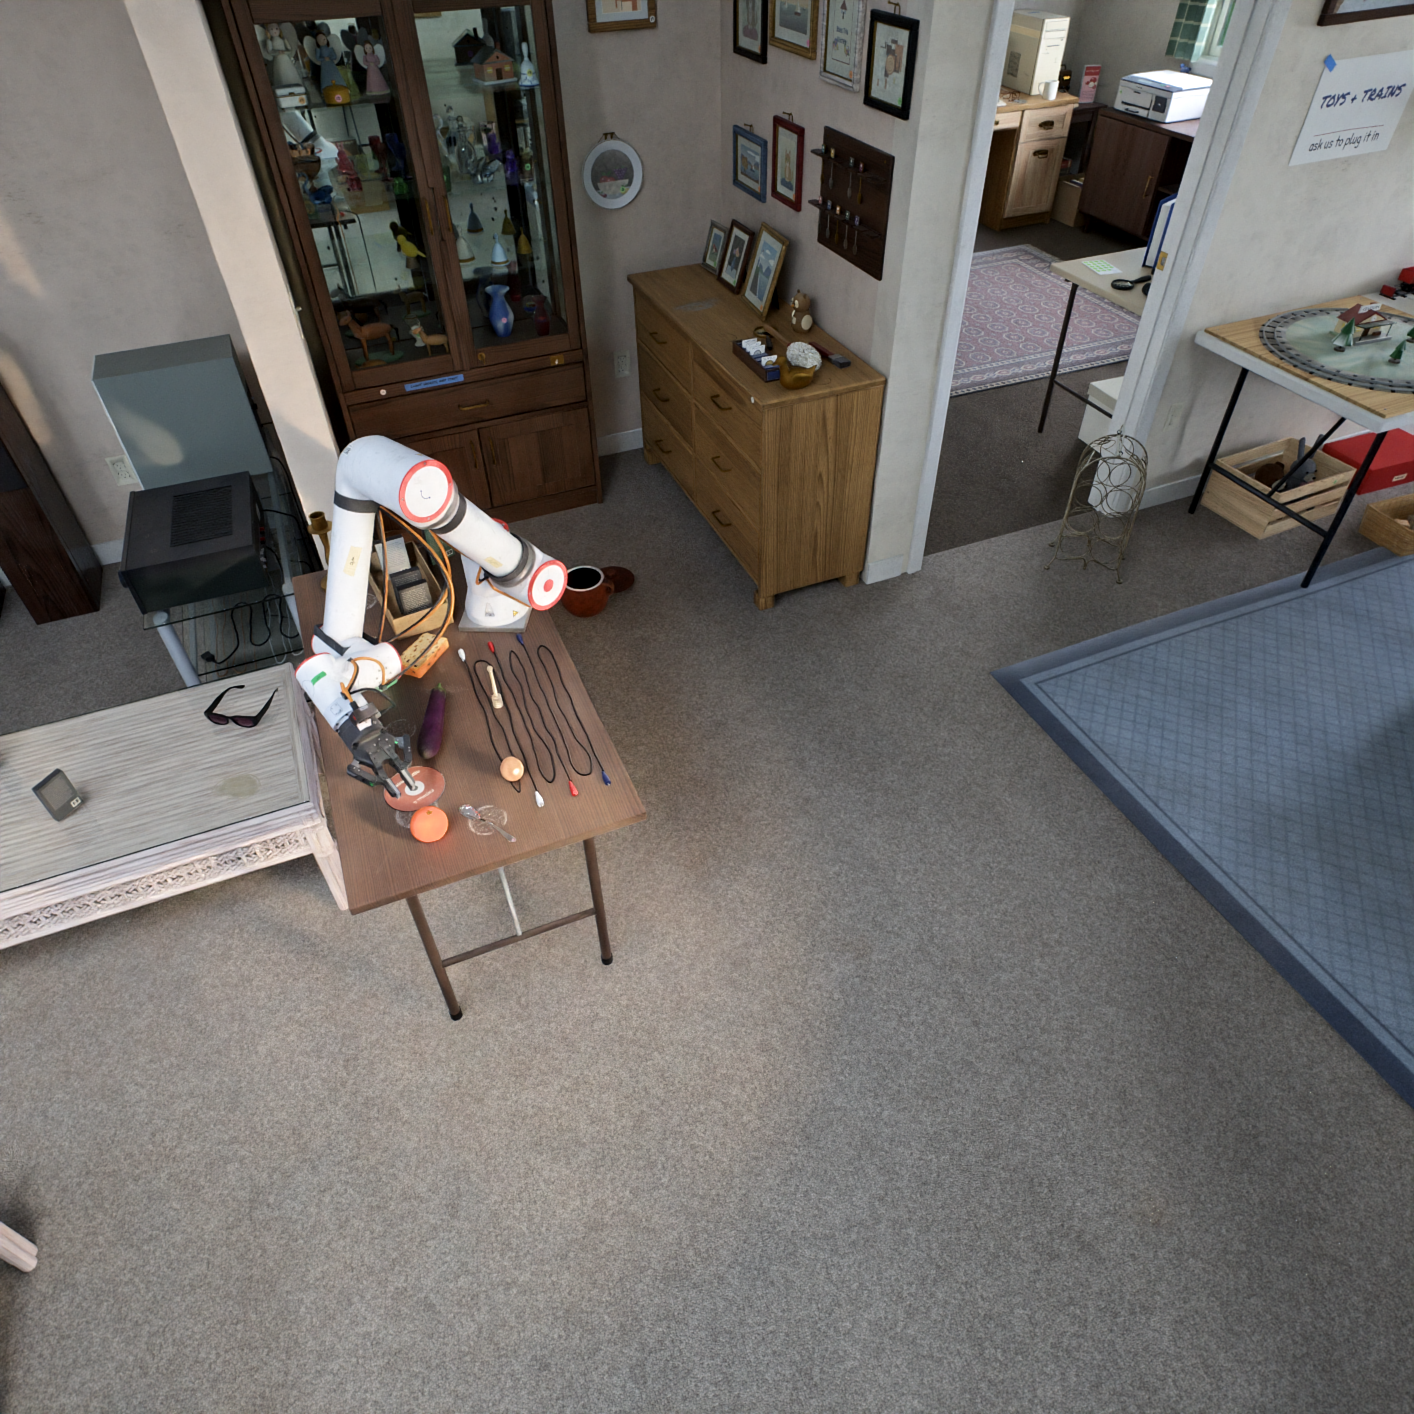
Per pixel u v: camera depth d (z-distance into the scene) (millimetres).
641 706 3068
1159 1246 1900
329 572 1875
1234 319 3423
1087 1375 1748
